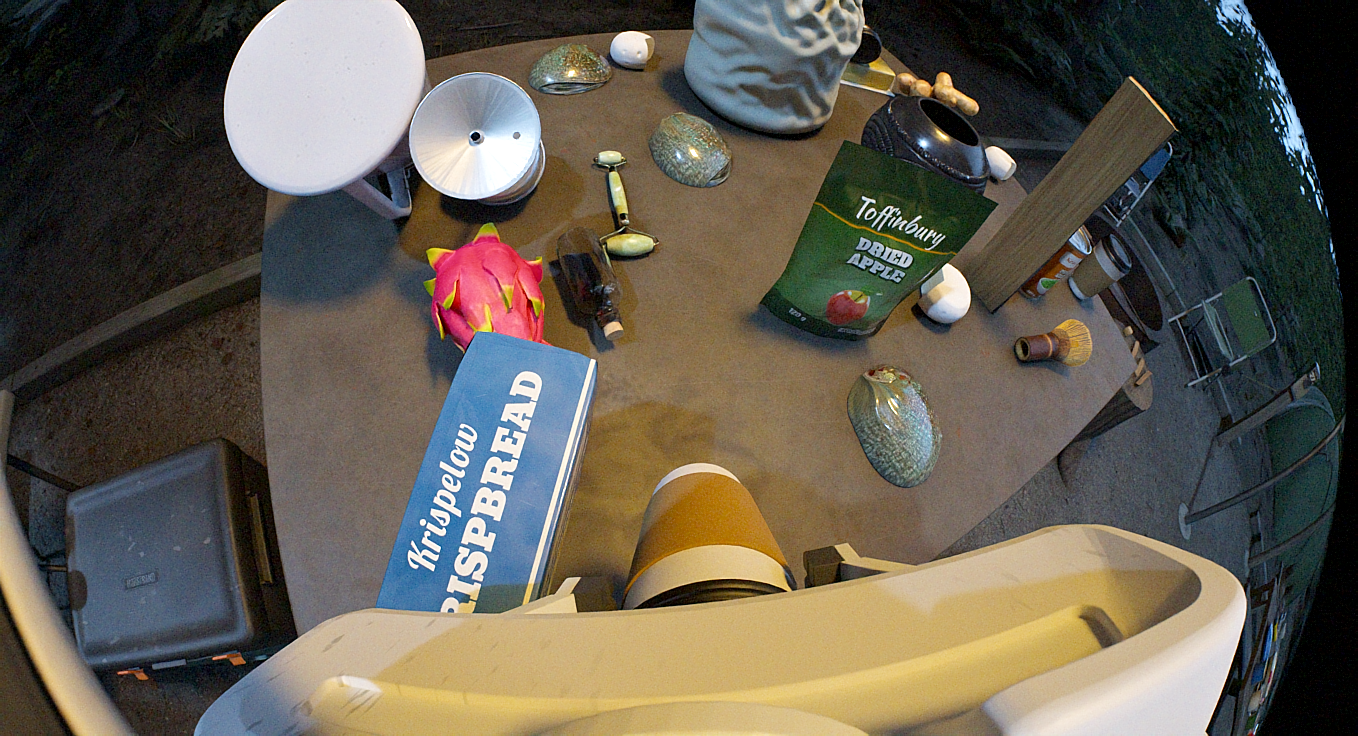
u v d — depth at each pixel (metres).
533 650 0.091
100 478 1.144
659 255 0.453
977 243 0.521
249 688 0.072
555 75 0.545
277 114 0.275
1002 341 0.454
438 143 0.303
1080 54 3.189
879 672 0.061
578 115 0.540
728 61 0.487
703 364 0.407
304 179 0.294
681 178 0.495
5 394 0.513
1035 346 0.421
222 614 0.570
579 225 0.462
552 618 0.105
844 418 0.396
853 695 0.059
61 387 1.254
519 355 0.208
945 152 0.418
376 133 0.291
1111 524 1.332
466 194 0.313
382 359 0.388
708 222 0.477
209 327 1.425
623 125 0.537
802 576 0.337
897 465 0.361
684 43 0.651
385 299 0.412
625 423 0.380
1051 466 1.433
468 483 0.183
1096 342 0.480
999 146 2.229
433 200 0.466
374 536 0.328
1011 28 2.633
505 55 0.599
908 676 0.059
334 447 0.353
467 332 0.326
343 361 0.384
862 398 0.386
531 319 0.337
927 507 0.365
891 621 0.073
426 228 0.449
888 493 0.369
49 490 1.081
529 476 0.187
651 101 0.565
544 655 0.088
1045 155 2.479
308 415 0.361
